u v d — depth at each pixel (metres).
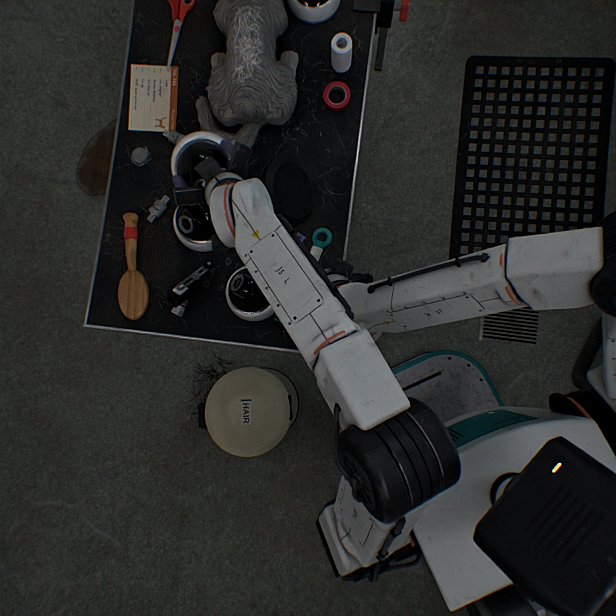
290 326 0.670
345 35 1.222
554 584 0.557
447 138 2.070
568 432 0.851
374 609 1.897
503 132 2.064
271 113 1.202
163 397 2.005
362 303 0.852
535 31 2.100
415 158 2.067
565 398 0.919
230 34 1.191
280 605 1.910
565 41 2.091
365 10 1.300
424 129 2.078
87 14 2.181
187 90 1.305
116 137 1.297
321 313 0.663
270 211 0.749
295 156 1.276
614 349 0.757
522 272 0.686
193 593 1.926
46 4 2.191
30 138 2.135
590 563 0.551
